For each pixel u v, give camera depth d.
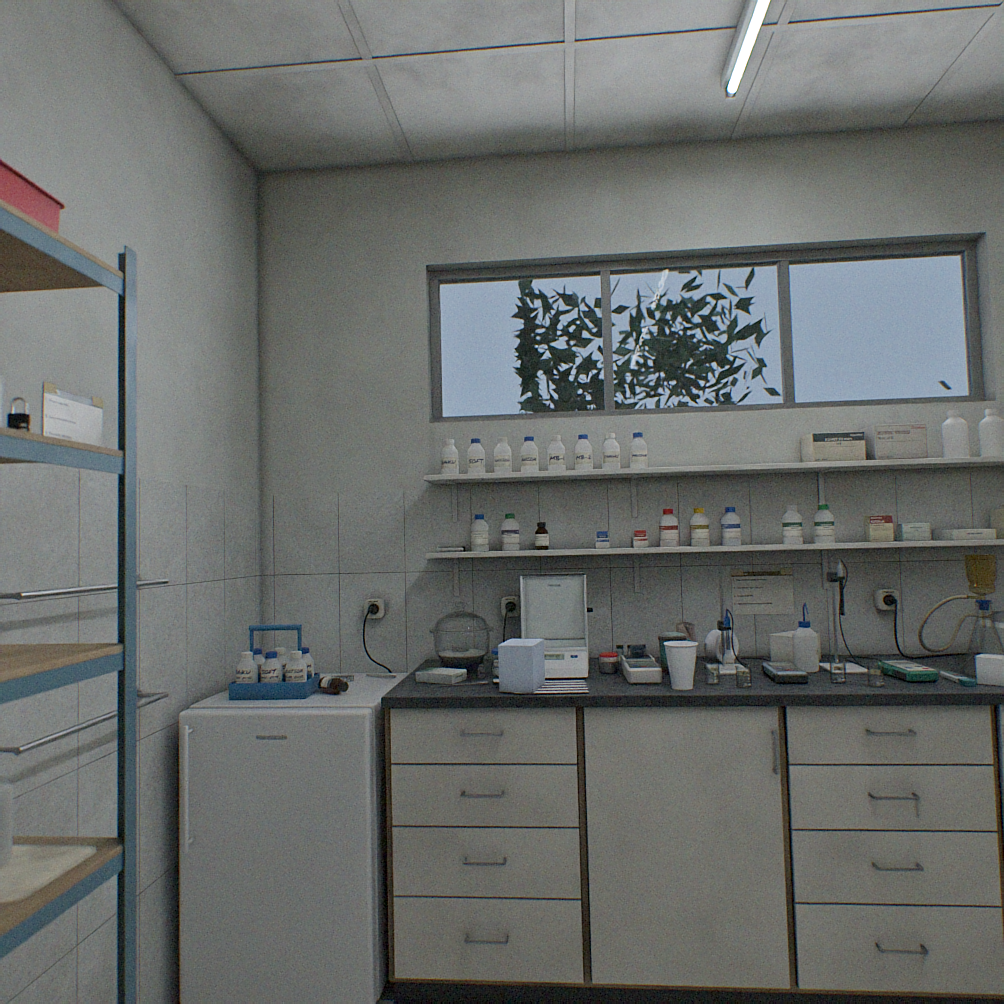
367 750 2.053
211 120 2.509
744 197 2.710
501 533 2.729
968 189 2.640
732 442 2.671
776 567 2.635
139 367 2.039
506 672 2.083
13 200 1.164
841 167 2.684
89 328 1.829
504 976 2.027
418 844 2.066
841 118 2.607
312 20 2.055
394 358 2.798
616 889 2.012
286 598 2.790
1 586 1.521
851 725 1.979
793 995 2.023
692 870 1.997
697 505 2.671
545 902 2.027
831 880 1.964
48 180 1.697
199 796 2.087
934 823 1.948
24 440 1.077
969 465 2.538
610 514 2.697
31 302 1.631
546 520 2.717
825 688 2.040
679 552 2.493
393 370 2.796
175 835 2.151
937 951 1.932
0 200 1.044
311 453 2.809
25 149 1.627
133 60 2.055
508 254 2.779
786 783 2.005
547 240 2.768
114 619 1.894
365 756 2.051
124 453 1.317
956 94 2.481
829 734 1.983
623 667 2.303
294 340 2.837
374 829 2.102
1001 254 2.619
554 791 2.040
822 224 2.680
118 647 1.286
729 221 2.711
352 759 2.053
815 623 2.614
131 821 1.301
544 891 2.029
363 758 2.051
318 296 2.837
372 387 2.800
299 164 2.827
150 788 2.032
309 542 2.793
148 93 2.125
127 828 1.289
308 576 2.787
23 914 1.048
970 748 1.949
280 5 1.996
